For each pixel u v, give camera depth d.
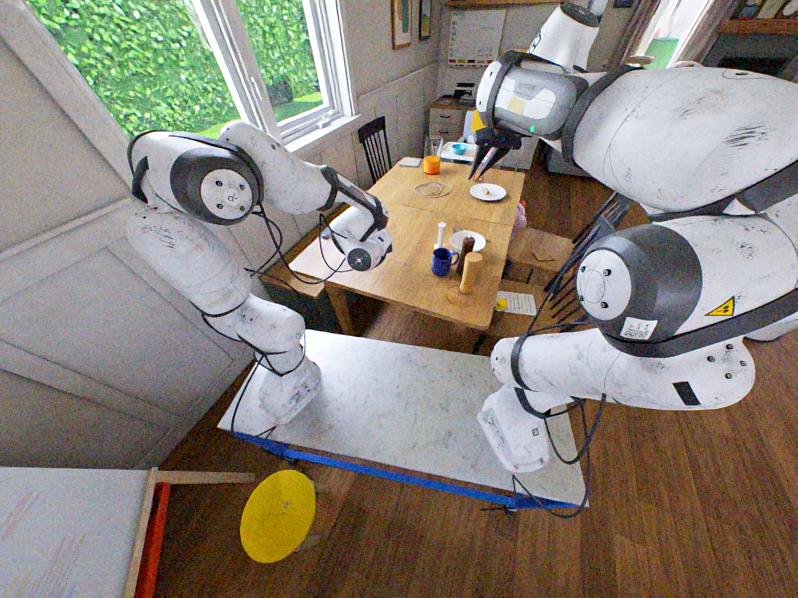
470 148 1.975
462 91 3.098
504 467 0.684
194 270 0.407
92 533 0.654
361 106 1.955
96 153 0.805
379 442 0.734
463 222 1.314
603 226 1.055
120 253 0.916
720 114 0.189
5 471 0.576
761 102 0.176
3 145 0.657
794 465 1.223
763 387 1.473
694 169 0.201
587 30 0.382
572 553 1.041
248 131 0.401
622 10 3.987
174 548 1.074
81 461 0.990
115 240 0.894
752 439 1.299
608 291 0.222
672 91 0.220
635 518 1.108
